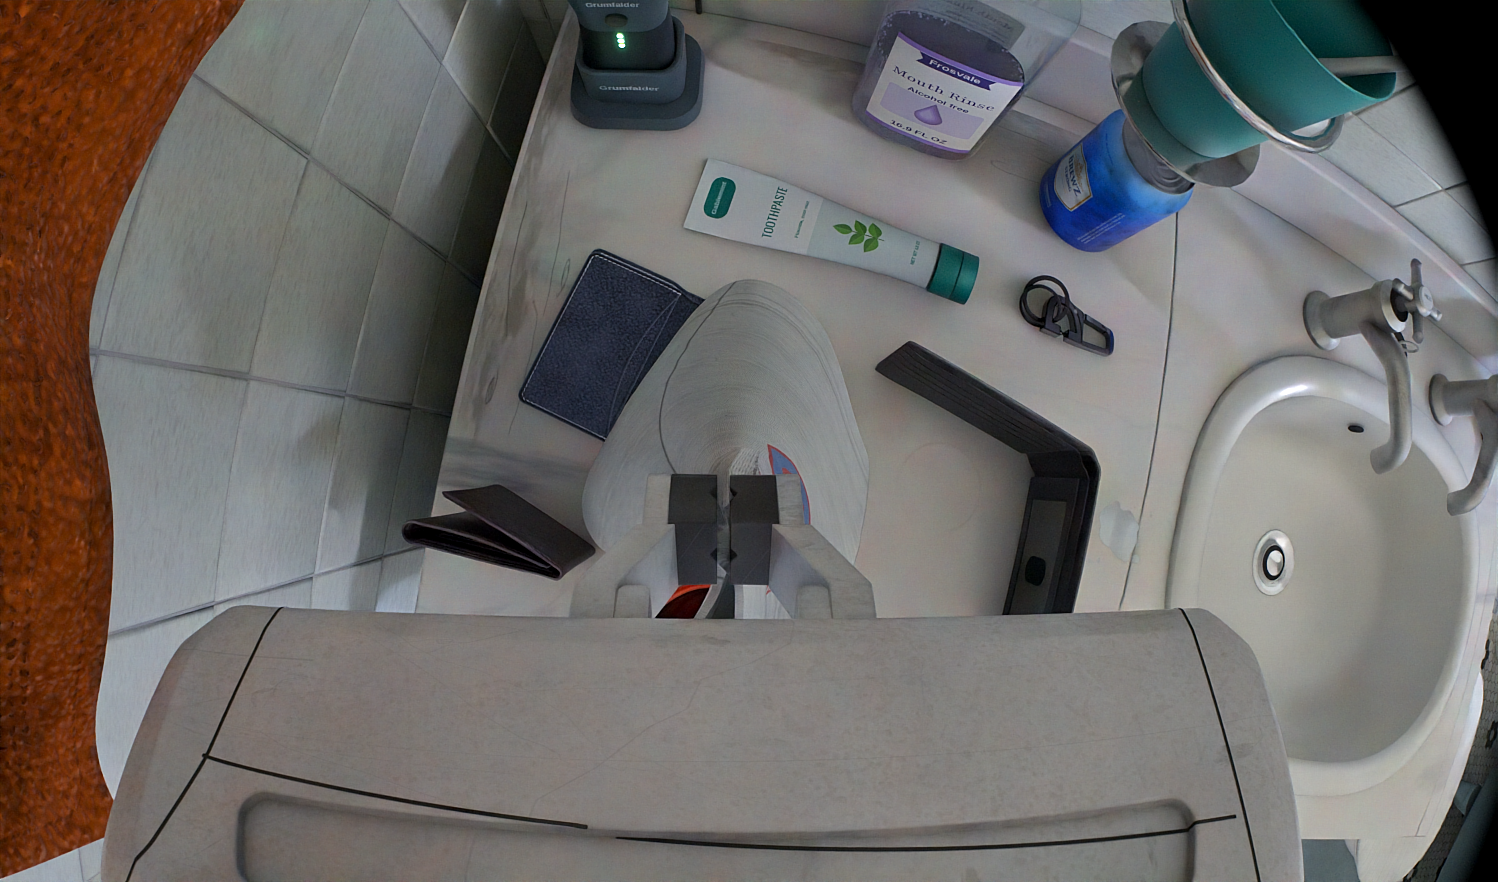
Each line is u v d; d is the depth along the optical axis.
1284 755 0.097
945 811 0.099
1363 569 0.568
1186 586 0.450
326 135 0.326
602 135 0.458
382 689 0.118
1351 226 0.376
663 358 0.334
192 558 0.312
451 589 0.485
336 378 0.420
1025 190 0.445
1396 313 0.353
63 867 0.224
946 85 0.349
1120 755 0.102
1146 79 0.275
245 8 0.224
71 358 0.126
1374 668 0.539
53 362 0.118
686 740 0.111
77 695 0.142
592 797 0.105
